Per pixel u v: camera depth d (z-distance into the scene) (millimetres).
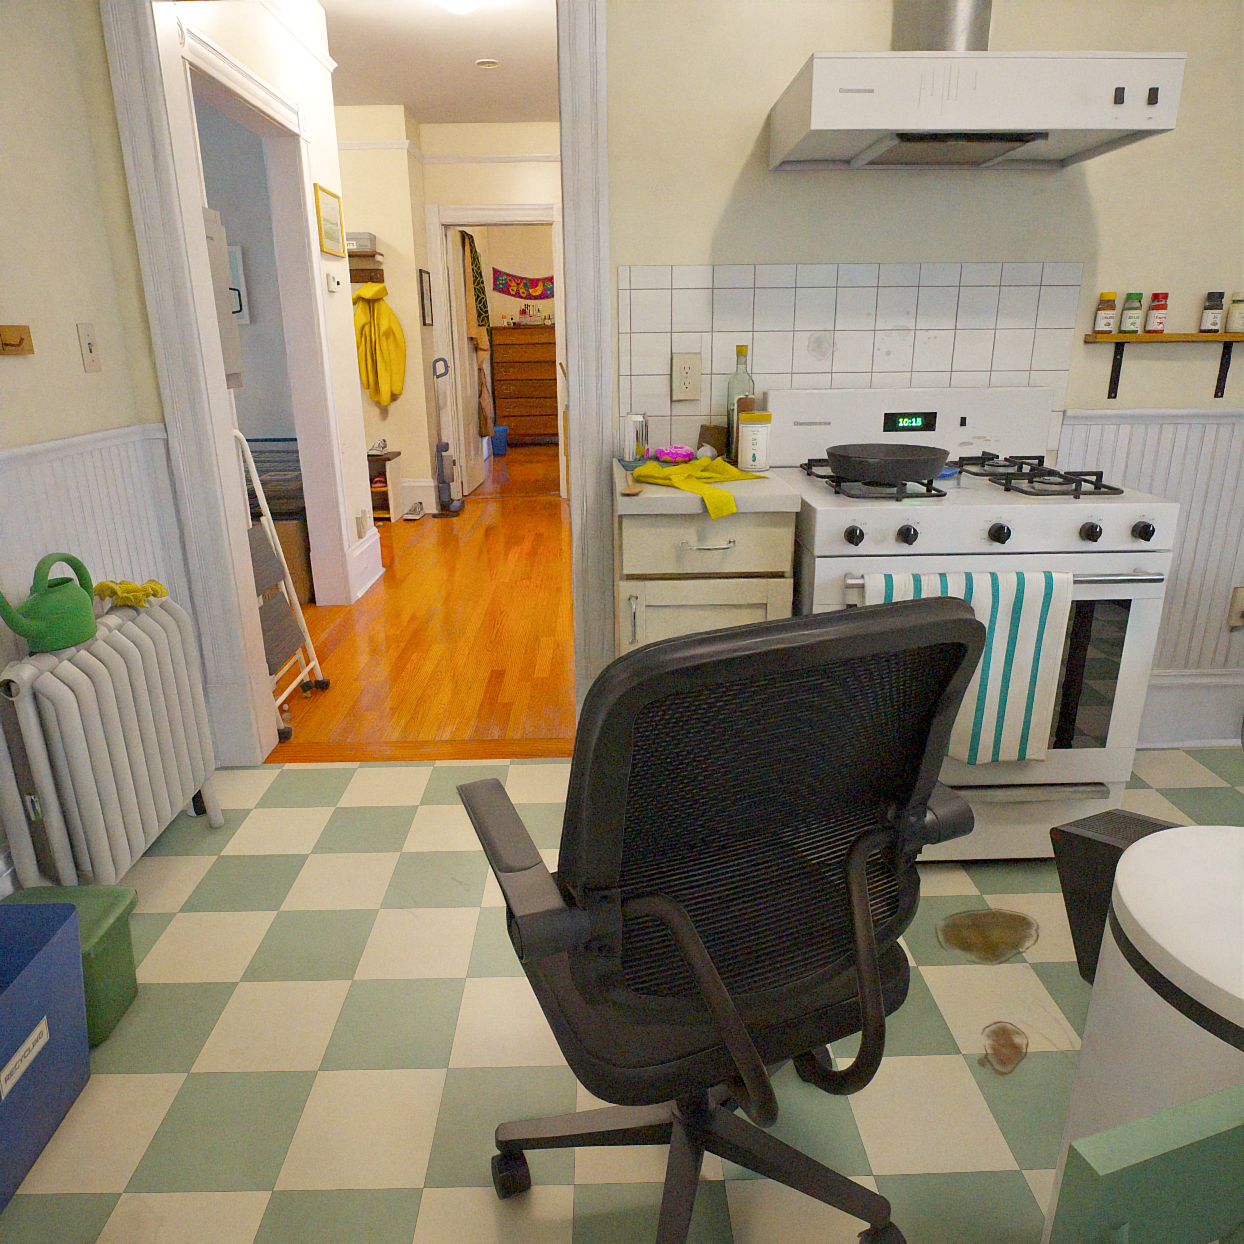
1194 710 2628
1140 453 2398
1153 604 1821
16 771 1744
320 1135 1390
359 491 4468
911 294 2258
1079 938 1011
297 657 3089
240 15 3028
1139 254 2242
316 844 2205
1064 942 1809
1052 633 1764
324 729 2863
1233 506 2448
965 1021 1605
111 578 2173
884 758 1057
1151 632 1840
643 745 864
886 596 1728
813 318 2272
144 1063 1533
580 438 2343
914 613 872
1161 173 2183
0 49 1786
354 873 2083
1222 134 2157
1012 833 1997
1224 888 843
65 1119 1420
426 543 5475
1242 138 2161
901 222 2209
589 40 2057
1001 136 2139
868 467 1791
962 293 2259
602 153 2128
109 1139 1384
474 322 7079
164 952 1816
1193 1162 354
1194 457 2404
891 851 1080
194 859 2146
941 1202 1266
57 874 1754
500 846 995
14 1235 1231
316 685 3177
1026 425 2270
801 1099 1446
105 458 2156
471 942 1838
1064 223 2216
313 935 1865
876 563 1782
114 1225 1246
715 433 2239
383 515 6116
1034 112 1734
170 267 2192
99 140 2116
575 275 2216
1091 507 1760
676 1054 978
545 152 6212
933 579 1727
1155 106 1734
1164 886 853
